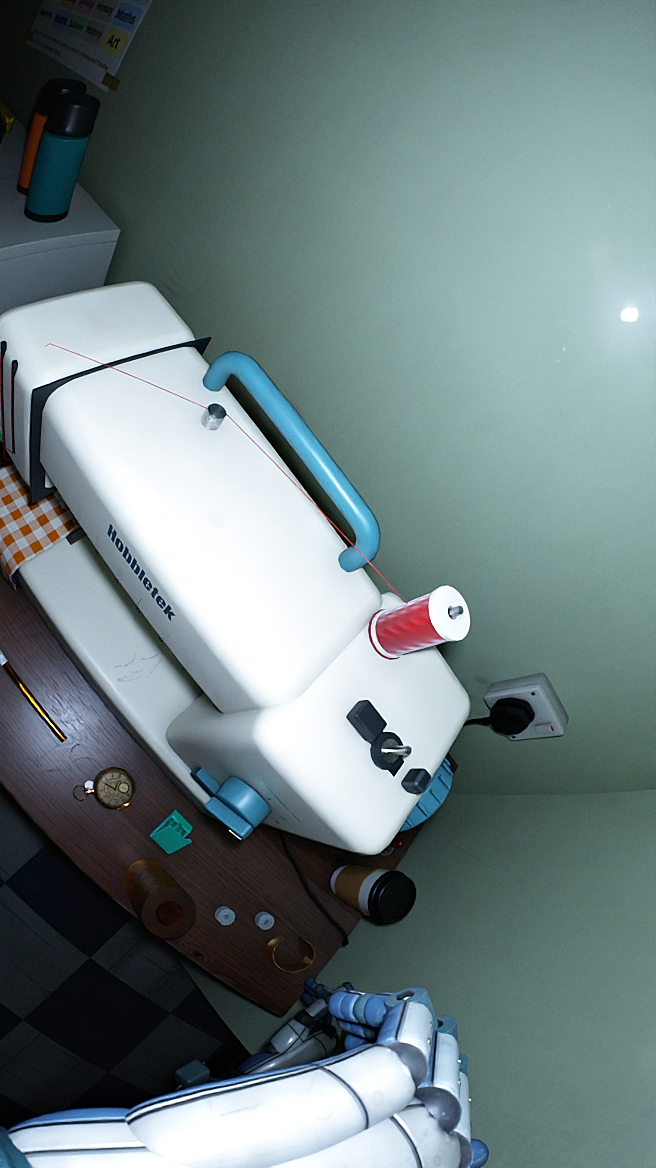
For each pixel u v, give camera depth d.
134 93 0.291
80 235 0.403
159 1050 0.755
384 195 0.286
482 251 0.279
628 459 0.309
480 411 0.372
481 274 0.293
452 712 0.277
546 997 0.319
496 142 0.206
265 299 0.427
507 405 0.353
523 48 0.128
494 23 0.118
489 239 0.268
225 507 0.224
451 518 0.461
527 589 0.449
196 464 0.221
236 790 0.261
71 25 0.197
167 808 0.416
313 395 0.473
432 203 0.271
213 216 0.386
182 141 0.327
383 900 0.409
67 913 0.804
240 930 0.409
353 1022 0.113
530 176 0.213
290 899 0.455
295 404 0.496
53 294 0.472
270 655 0.215
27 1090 0.490
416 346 0.370
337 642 0.242
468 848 0.623
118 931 0.857
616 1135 0.125
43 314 0.184
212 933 0.391
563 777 0.568
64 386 0.188
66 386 0.188
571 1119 0.167
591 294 0.250
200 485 0.219
